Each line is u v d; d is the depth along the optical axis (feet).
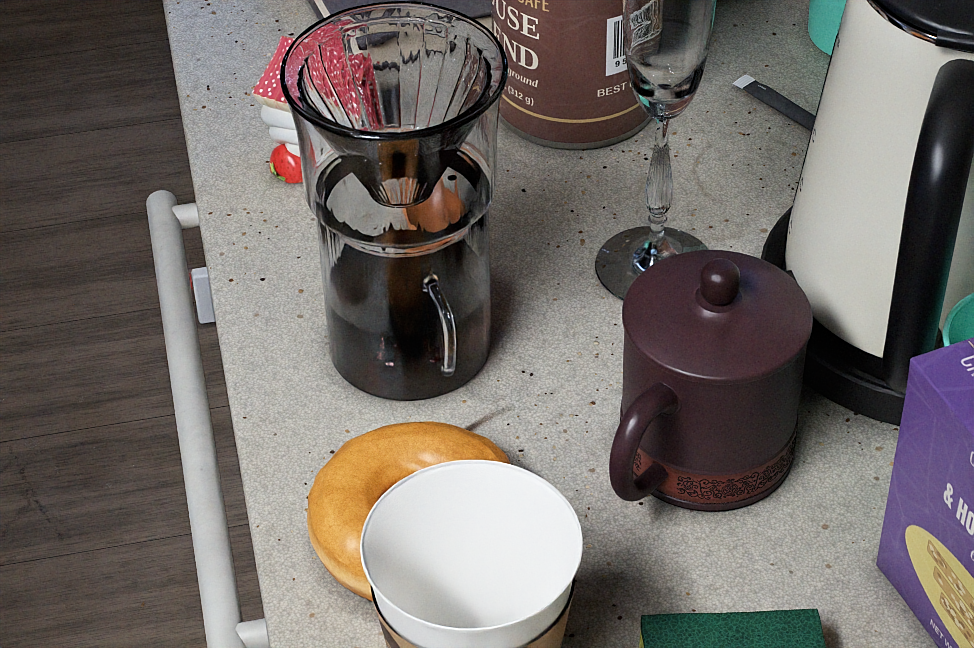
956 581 2.915
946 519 2.890
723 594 3.120
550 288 3.623
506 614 2.991
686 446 3.147
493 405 3.417
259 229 3.751
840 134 3.199
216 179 3.857
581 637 3.065
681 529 3.215
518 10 3.733
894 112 3.077
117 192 8.522
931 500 2.918
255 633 3.879
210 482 4.148
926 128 2.878
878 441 3.343
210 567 3.984
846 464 3.308
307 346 3.527
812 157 3.323
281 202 3.805
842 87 3.170
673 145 3.908
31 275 8.158
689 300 3.114
